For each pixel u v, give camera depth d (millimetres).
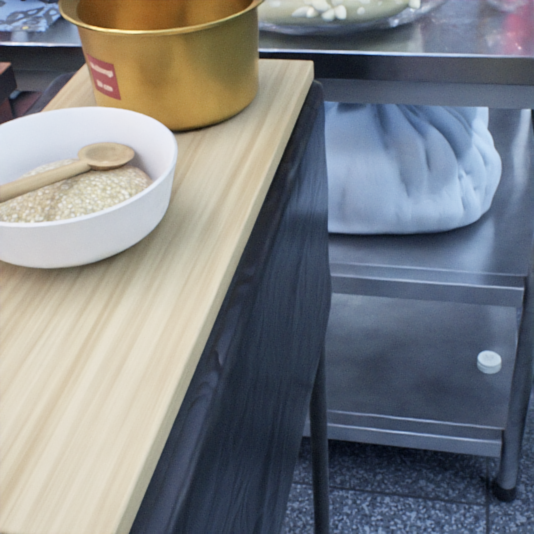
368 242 1347
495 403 1494
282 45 1074
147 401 468
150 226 563
